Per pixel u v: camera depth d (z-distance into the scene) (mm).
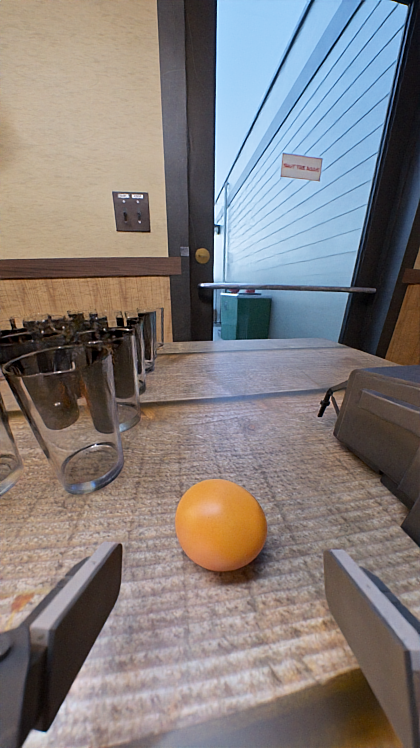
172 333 823
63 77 510
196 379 357
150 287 753
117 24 487
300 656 81
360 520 134
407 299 928
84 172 596
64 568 109
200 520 99
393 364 432
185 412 262
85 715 68
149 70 531
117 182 619
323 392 311
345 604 61
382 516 136
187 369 400
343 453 193
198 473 174
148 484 163
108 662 79
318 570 109
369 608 51
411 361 1074
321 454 192
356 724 66
